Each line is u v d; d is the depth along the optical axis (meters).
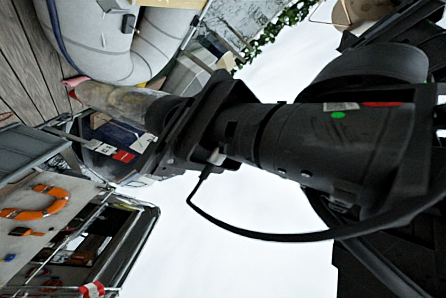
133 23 0.658
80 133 2.837
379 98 0.065
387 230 0.081
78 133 2.895
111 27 0.627
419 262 0.069
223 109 0.094
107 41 0.677
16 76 0.797
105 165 3.957
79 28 0.598
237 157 0.086
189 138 0.093
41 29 0.709
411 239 0.074
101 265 3.181
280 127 0.062
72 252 3.898
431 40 0.193
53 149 1.057
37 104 1.043
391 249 0.077
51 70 0.921
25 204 1.791
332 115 0.053
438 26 0.194
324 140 0.050
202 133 0.089
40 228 1.771
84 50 0.690
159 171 0.113
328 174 0.051
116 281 2.000
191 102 0.115
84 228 1.973
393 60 0.069
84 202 2.105
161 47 1.235
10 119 0.966
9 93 0.829
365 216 0.051
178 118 0.112
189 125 0.101
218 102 0.093
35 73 0.856
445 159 0.056
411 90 0.057
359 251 0.050
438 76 0.211
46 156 1.025
